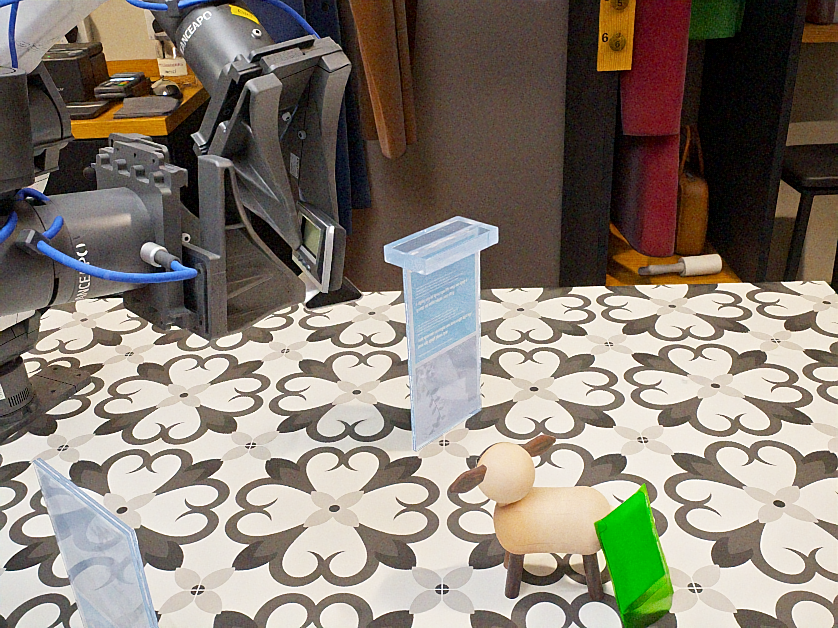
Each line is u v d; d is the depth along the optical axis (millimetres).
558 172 2563
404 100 1948
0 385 905
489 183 2583
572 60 2315
